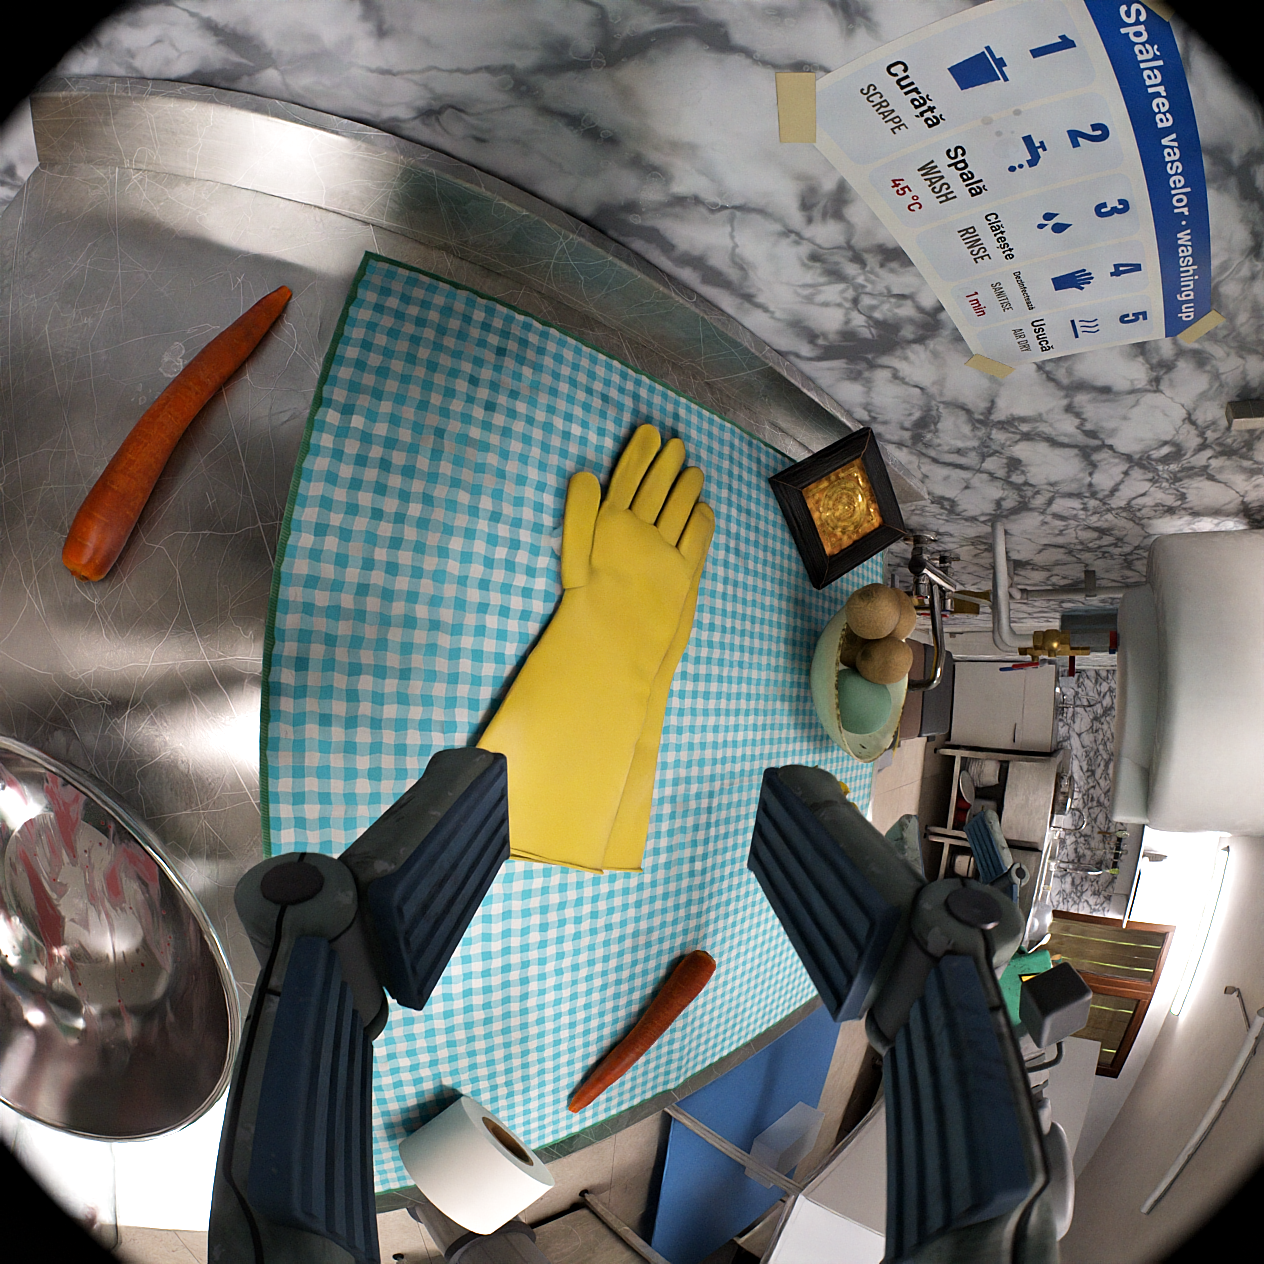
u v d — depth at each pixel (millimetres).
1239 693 317
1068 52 72
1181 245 139
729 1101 1489
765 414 448
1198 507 441
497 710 283
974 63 103
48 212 83
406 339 244
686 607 375
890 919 52
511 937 281
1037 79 96
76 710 138
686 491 360
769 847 86
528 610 297
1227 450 302
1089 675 2993
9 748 78
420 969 53
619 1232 1071
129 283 136
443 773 78
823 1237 736
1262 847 1206
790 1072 1772
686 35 127
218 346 164
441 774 78
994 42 87
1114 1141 1454
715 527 404
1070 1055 1137
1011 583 851
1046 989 128
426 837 61
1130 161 110
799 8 104
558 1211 1198
